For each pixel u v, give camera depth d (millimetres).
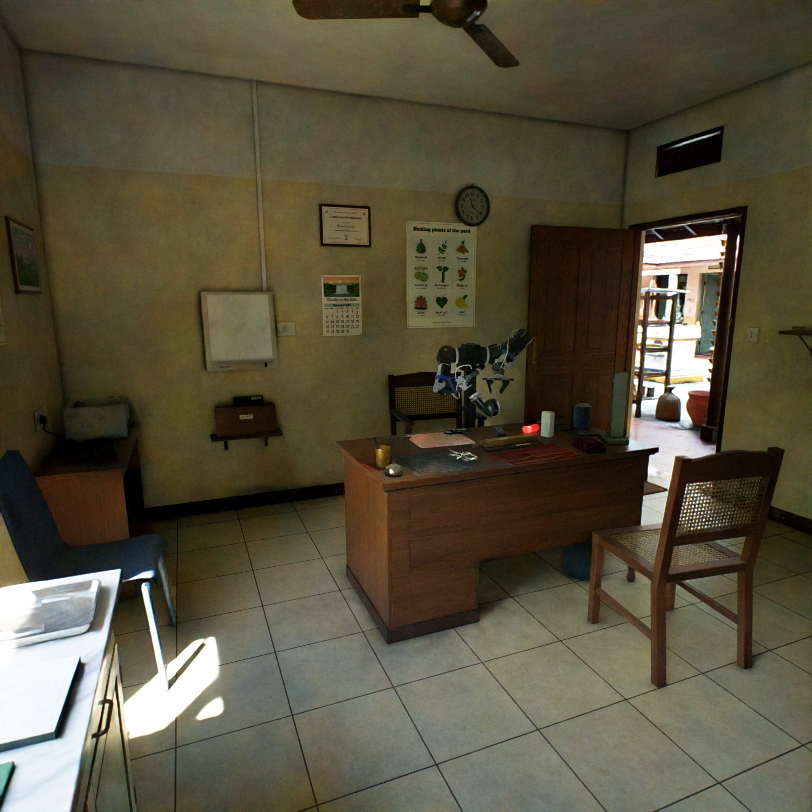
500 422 4765
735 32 2966
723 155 3926
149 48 3119
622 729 1969
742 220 3832
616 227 4848
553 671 2276
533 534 2653
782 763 1822
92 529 2731
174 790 1734
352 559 2942
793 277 3544
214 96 3519
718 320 5683
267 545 3453
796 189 3486
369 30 2922
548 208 4562
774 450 2088
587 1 2647
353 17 2042
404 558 2415
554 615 2677
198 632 2555
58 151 3271
